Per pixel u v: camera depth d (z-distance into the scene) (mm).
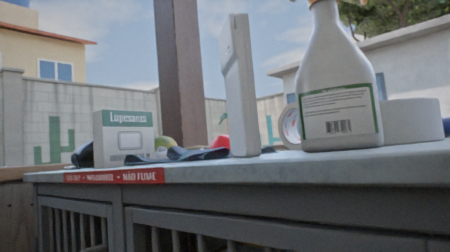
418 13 8532
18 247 731
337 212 210
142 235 406
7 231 719
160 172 319
